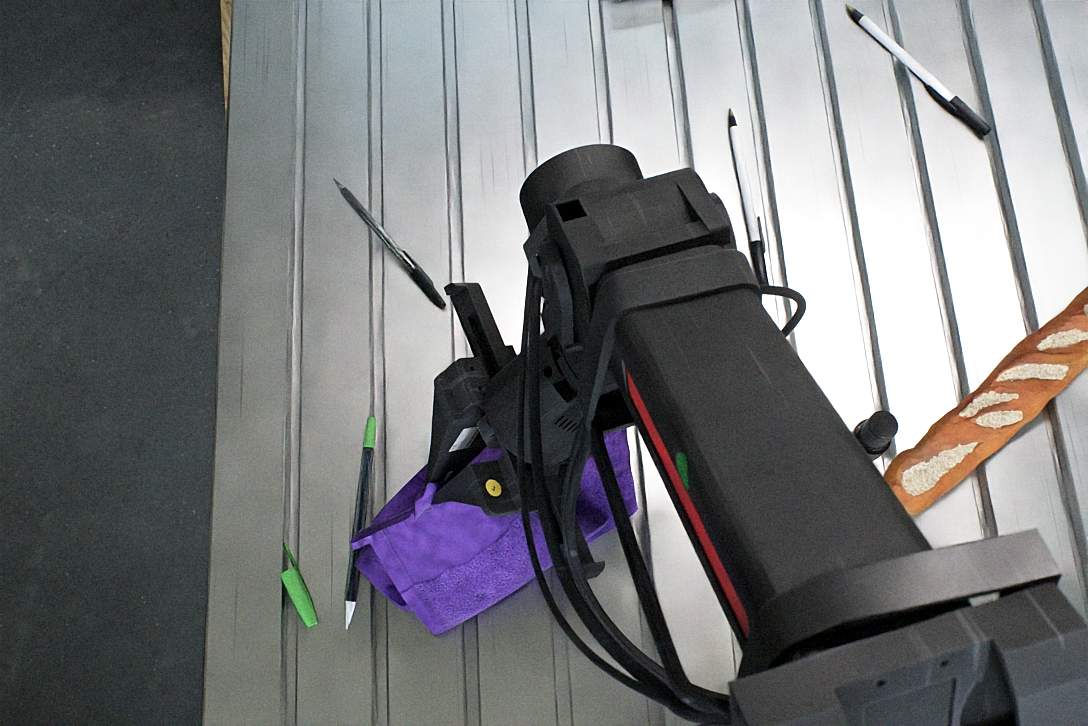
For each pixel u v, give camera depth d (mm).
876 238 813
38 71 1847
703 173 830
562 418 542
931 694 279
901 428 765
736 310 388
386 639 719
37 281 1722
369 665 713
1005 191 830
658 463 386
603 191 454
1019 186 827
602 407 455
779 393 352
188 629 1550
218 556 735
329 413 768
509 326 789
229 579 730
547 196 535
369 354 782
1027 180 829
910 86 856
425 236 812
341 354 782
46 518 1600
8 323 1699
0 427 1645
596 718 702
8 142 1802
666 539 740
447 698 706
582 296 431
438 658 714
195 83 1840
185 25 1877
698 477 334
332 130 841
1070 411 770
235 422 766
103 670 1531
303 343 785
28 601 1562
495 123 844
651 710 715
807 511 313
